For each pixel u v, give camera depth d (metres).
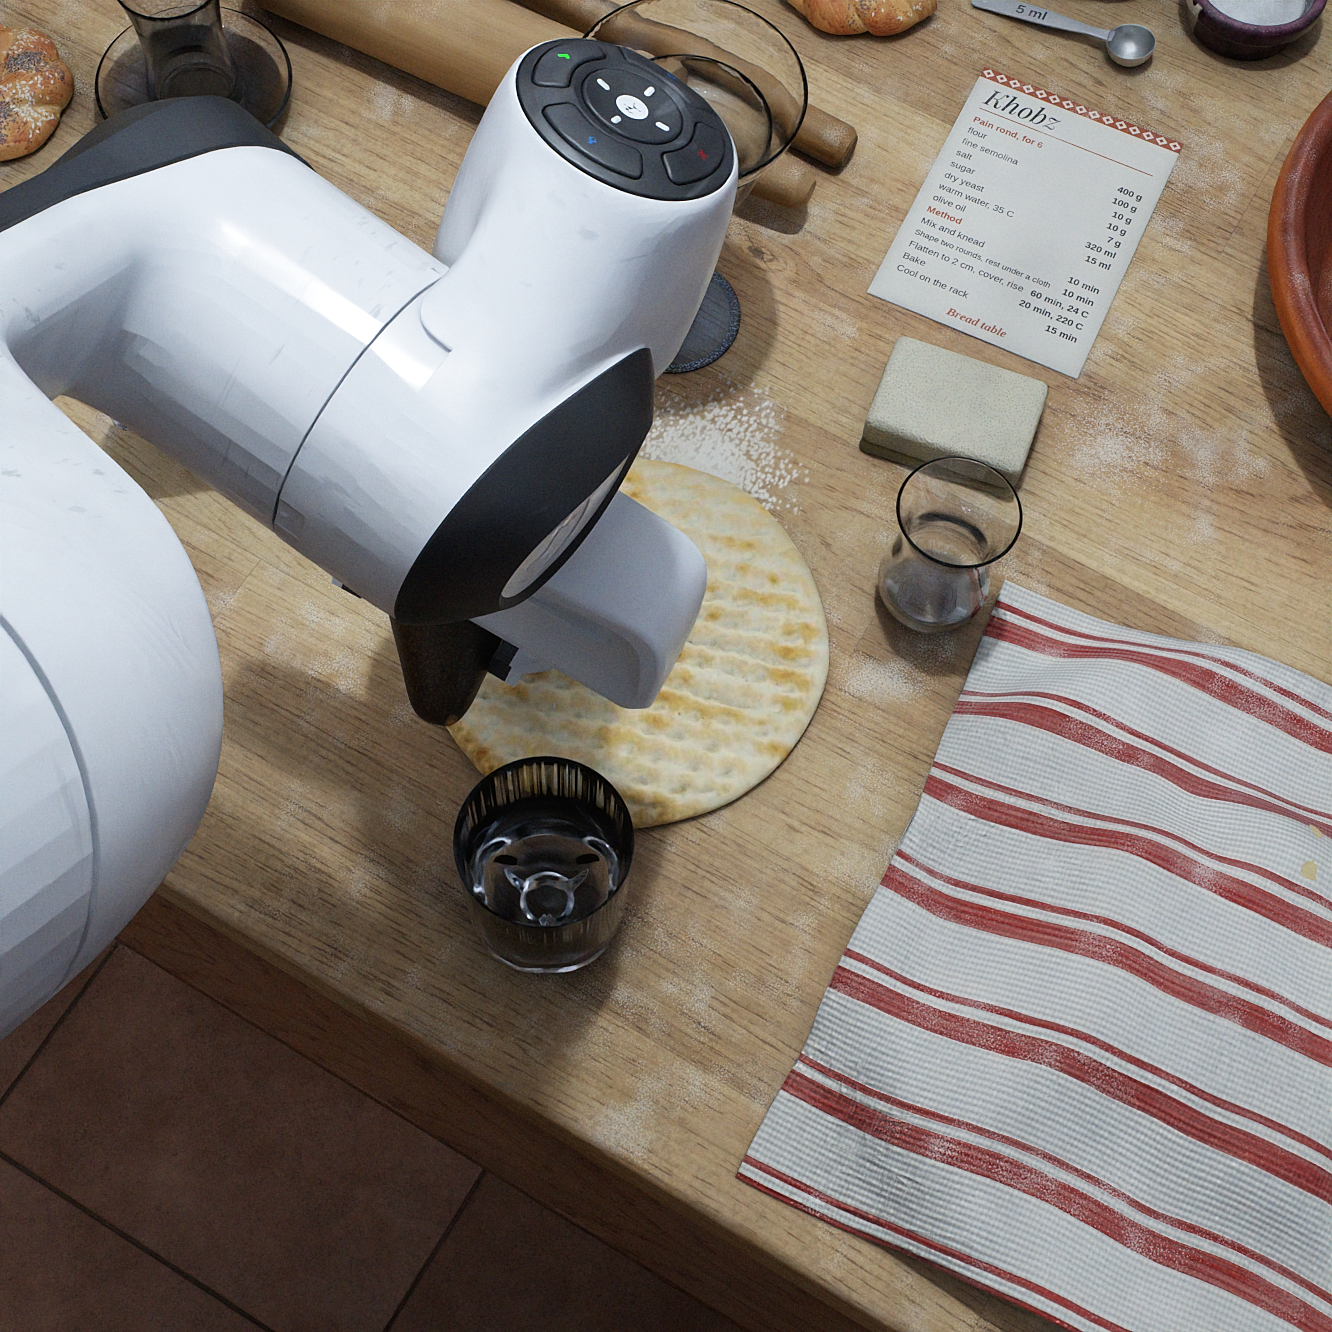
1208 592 0.952
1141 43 1.089
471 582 0.530
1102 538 0.962
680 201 0.526
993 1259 0.790
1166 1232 0.800
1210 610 0.948
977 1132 0.805
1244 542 0.964
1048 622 0.939
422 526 0.513
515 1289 1.604
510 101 0.525
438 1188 1.636
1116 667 0.906
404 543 0.517
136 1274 1.598
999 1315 0.805
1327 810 0.879
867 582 0.947
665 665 0.721
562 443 0.524
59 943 0.311
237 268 0.512
